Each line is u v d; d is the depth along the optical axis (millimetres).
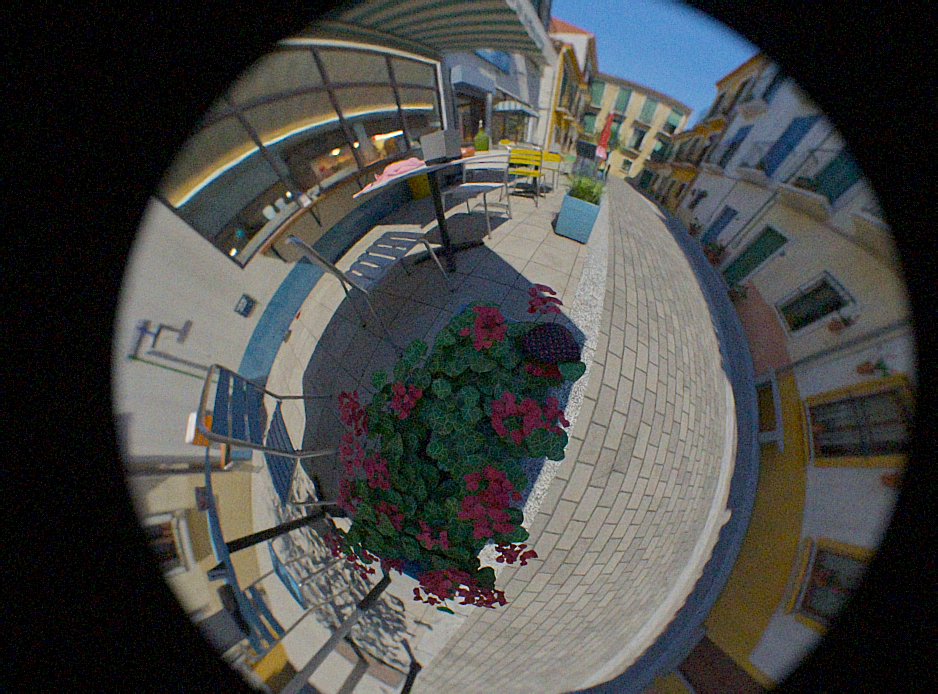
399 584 345
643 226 1780
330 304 944
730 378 970
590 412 804
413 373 290
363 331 868
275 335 666
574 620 329
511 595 452
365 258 520
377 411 277
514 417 266
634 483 694
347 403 194
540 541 599
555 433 258
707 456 720
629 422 796
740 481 583
